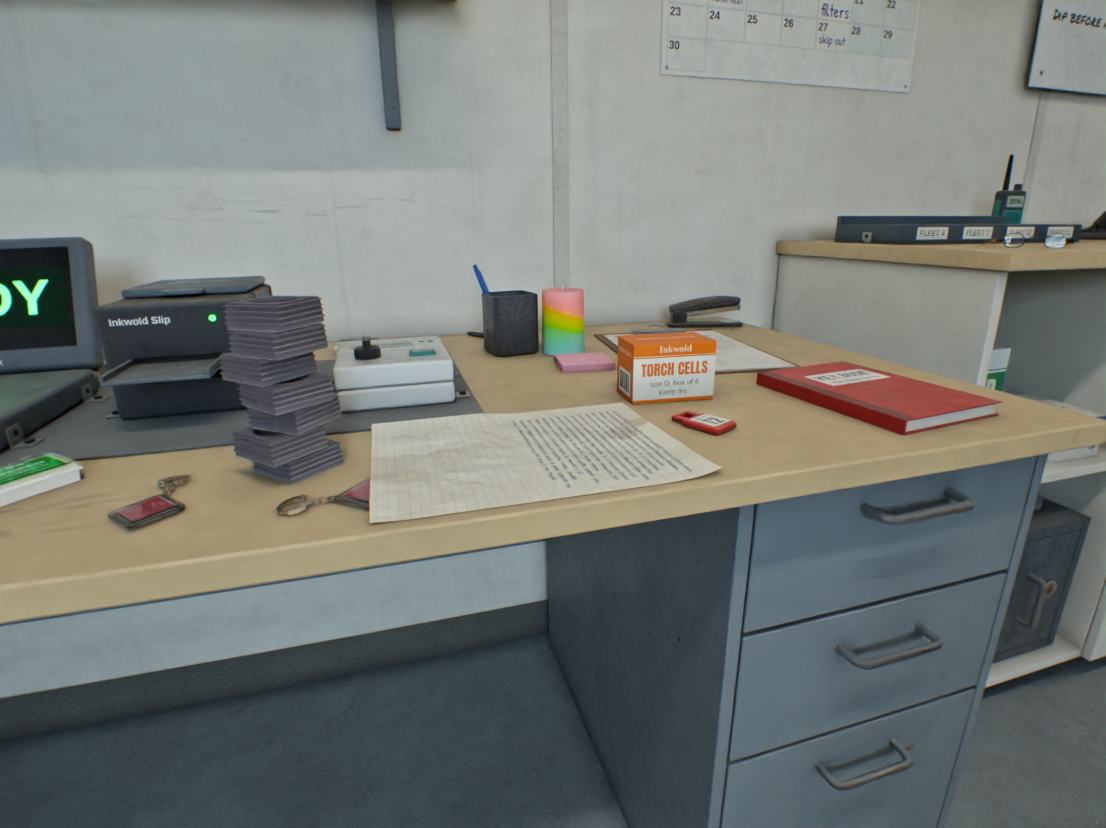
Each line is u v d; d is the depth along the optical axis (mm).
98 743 1096
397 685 1241
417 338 786
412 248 1061
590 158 1104
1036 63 1297
